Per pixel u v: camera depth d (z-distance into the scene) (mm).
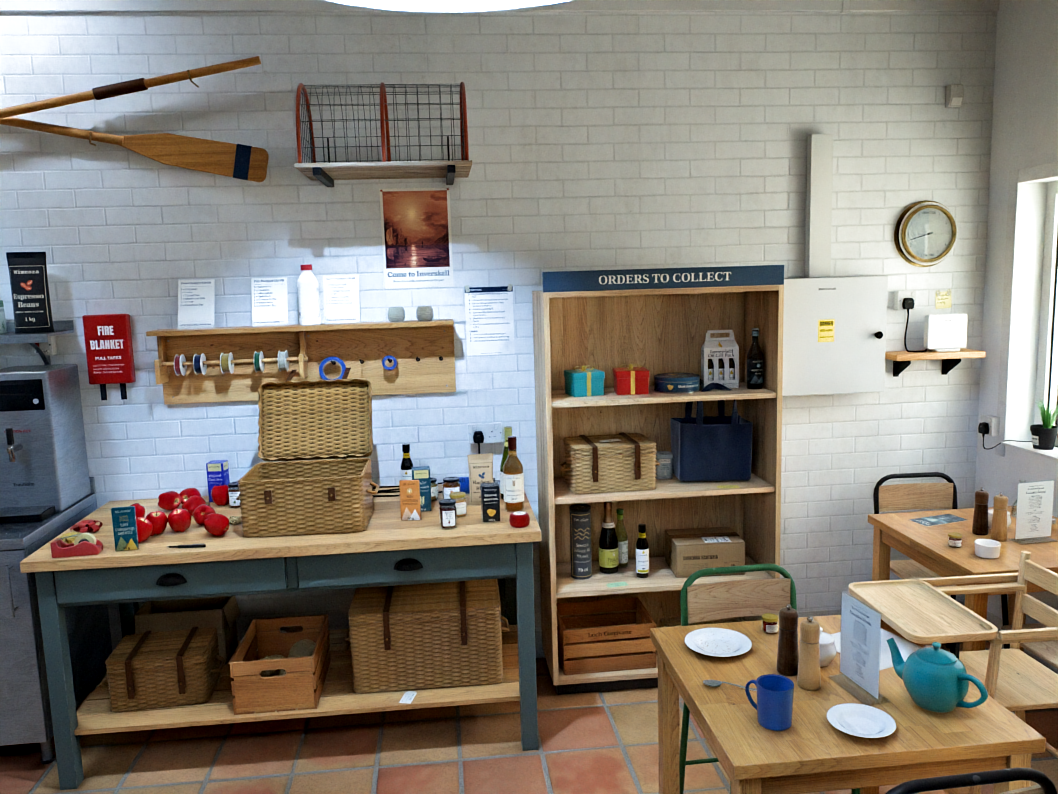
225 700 3167
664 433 3799
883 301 3708
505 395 3722
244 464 3649
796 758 1770
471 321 3660
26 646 3019
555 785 2926
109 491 3607
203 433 3613
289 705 3073
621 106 3601
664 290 3331
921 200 3791
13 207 3413
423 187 3564
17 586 2987
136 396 3564
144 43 3378
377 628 3159
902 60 3695
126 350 3494
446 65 3506
